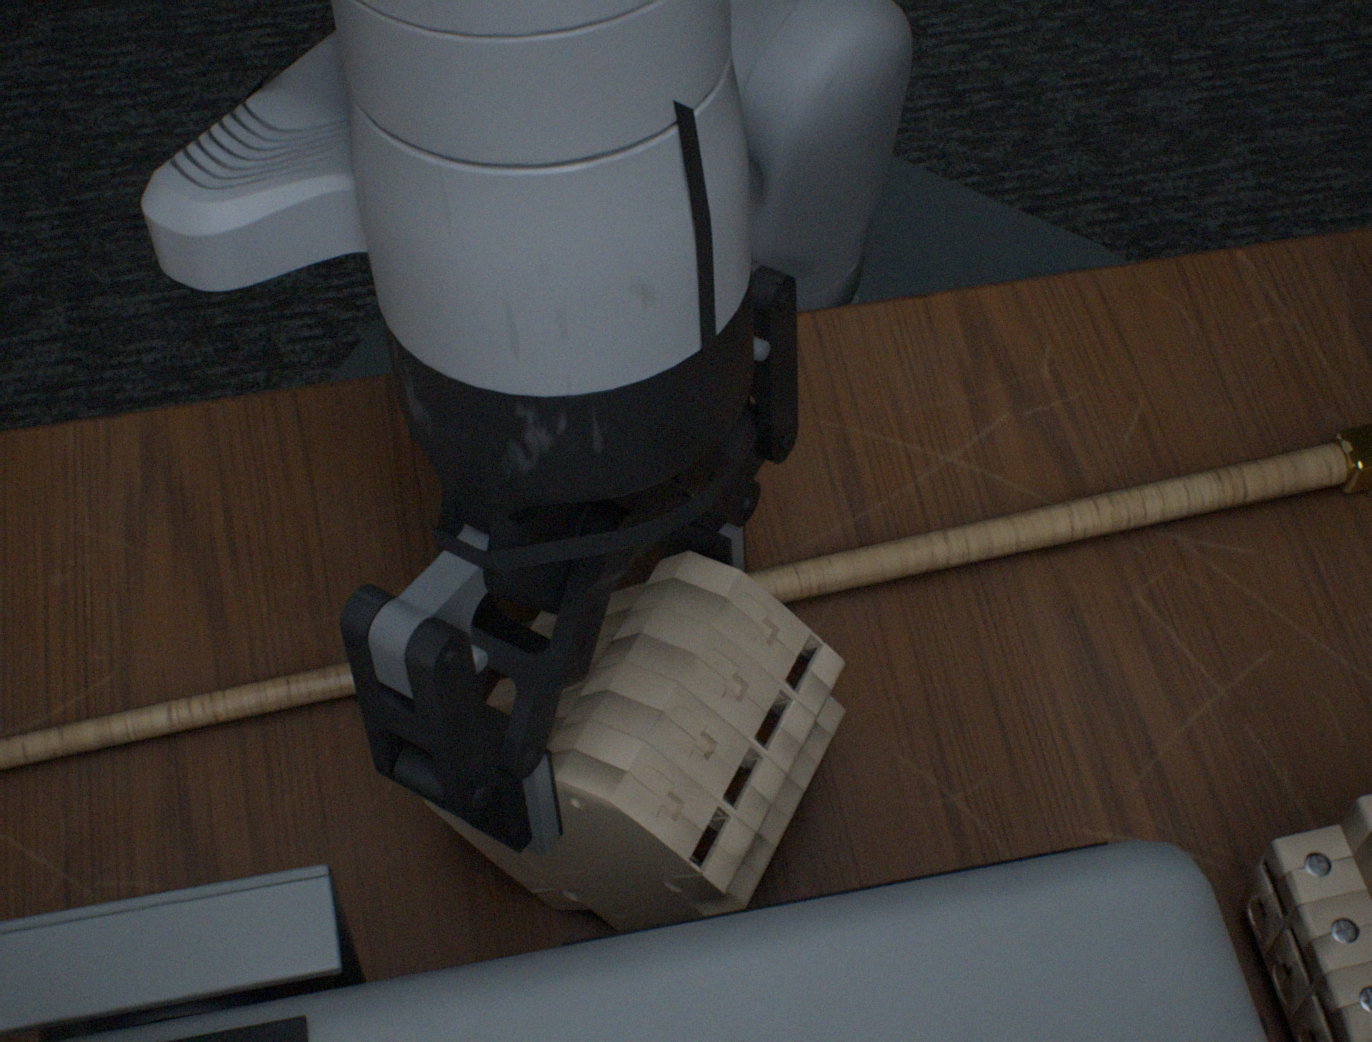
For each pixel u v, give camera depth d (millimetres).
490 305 374
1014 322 667
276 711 585
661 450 407
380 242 382
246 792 571
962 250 1258
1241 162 1706
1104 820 572
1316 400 652
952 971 437
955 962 438
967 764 580
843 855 565
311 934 444
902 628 604
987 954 440
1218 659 600
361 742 580
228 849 562
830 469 634
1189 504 616
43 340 1580
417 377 402
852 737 584
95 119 1705
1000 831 569
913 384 652
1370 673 599
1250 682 597
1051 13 1797
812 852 565
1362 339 666
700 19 350
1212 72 1762
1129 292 674
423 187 362
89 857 559
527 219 359
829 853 565
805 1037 429
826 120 894
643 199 363
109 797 569
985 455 638
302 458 632
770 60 886
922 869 563
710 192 374
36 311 1595
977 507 627
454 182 357
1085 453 639
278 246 407
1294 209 1680
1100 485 633
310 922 445
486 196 357
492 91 341
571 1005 431
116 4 1778
